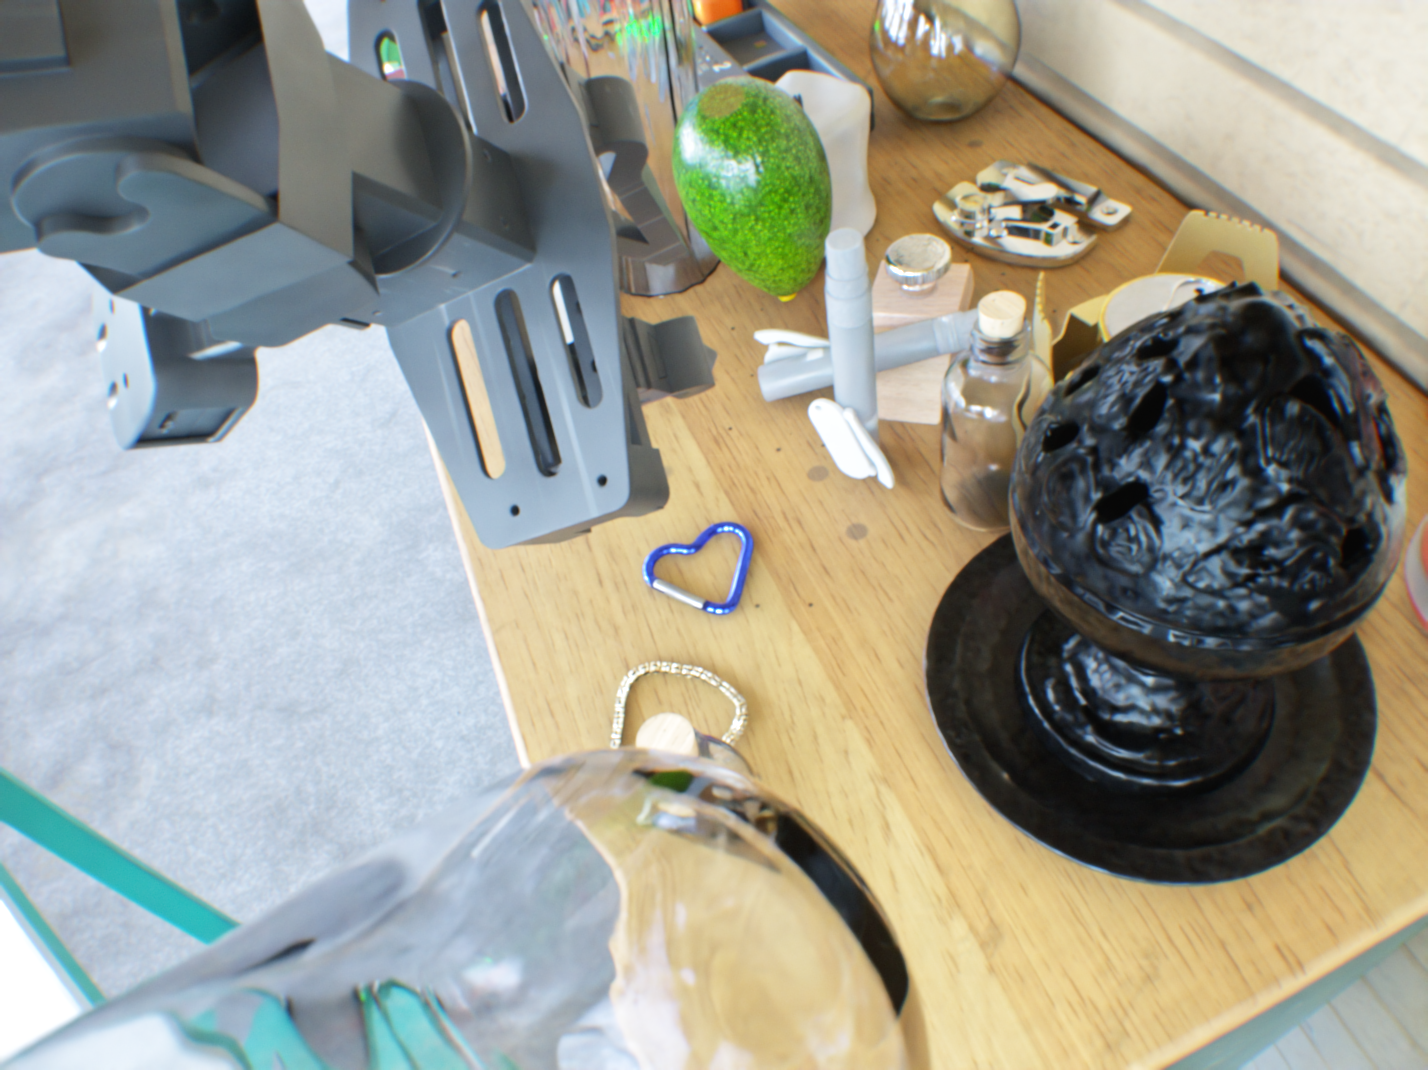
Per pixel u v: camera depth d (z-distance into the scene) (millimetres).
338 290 183
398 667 1497
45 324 2342
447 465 239
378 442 1831
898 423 445
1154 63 496
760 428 460
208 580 1685
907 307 453
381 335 2039
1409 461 383
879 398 450
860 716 358
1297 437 212
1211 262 475
